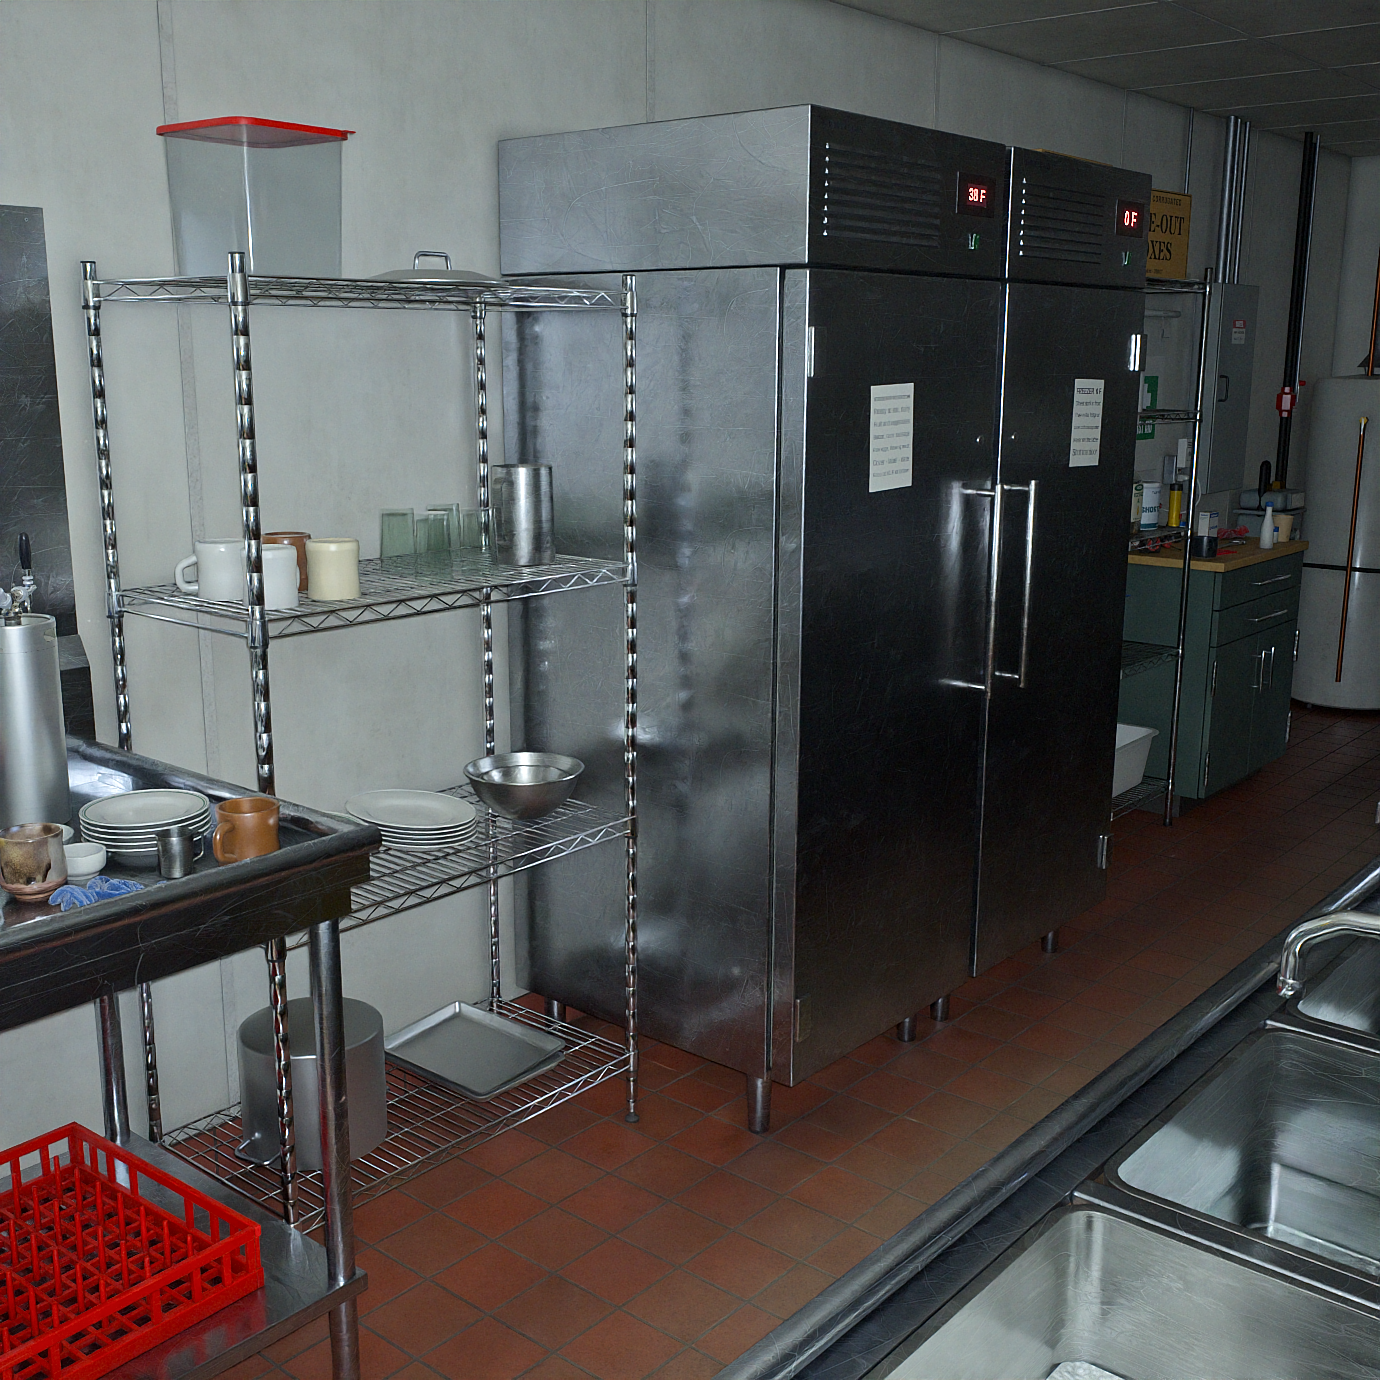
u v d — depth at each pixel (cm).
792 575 283.8
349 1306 229.8
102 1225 239.9
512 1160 307.5
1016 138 471.6
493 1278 268.5
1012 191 320.9
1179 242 475.6
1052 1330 128.5
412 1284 266.6
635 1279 268.4
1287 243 654.8
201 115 263.7
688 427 294.0
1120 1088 142.4
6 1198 246.3
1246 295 600.7
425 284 249.4
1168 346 577.8
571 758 314.9
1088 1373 129.4
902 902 327.5
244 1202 249.6
